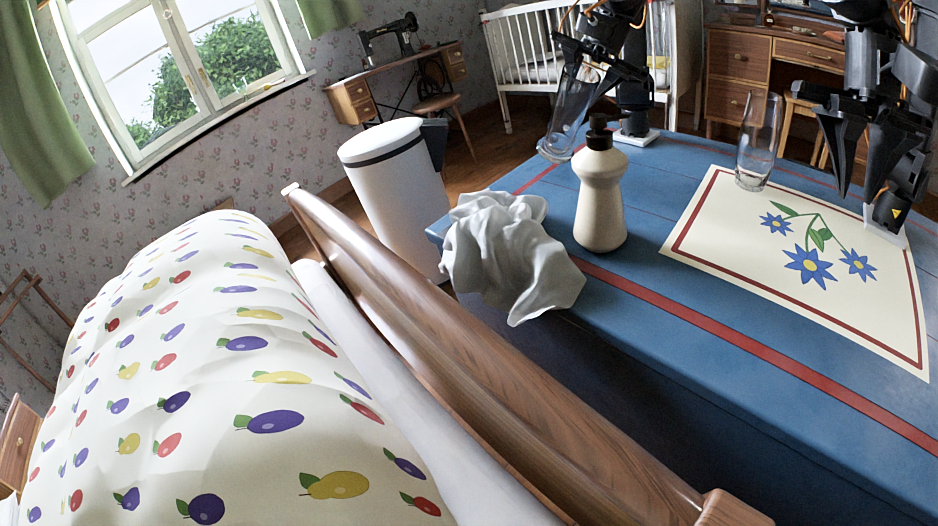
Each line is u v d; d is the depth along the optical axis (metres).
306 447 0.145
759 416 0.195
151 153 1.409
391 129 0.965
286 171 1.944
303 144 1.951
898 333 0.153
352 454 0.159
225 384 0.160
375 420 0.211
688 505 0.119
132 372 0.163
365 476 0.155
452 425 0.371
